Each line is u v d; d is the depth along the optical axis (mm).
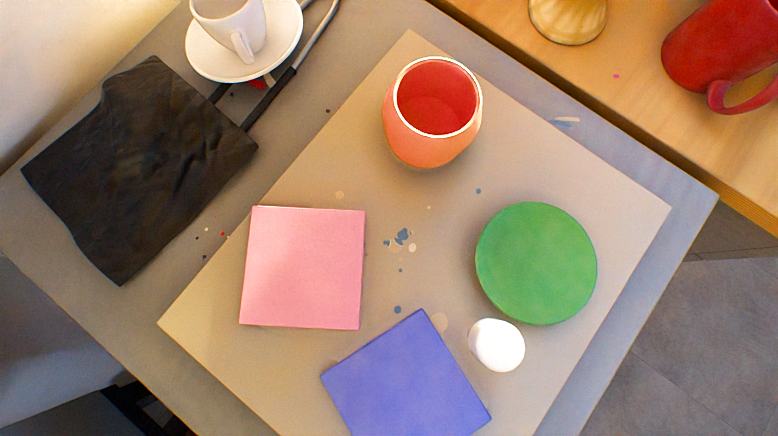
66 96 366
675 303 1096
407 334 295
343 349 300
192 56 348
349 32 378
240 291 309
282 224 313
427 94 327
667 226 336
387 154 335
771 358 1064
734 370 1057
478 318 305
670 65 362
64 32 329
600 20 367
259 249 309
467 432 280
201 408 304
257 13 317
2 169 359
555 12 361
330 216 314
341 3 385
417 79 305
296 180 329
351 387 286
